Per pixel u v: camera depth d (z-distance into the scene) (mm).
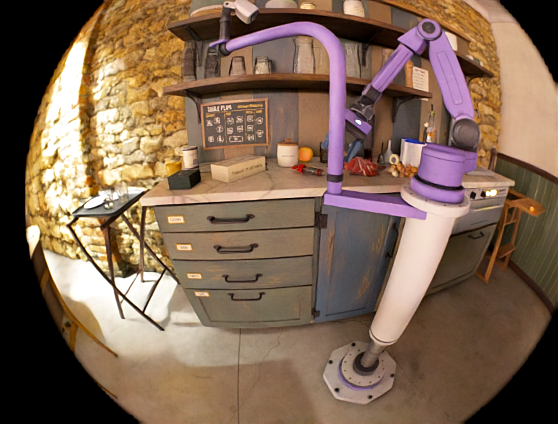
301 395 653
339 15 643
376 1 790
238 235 709
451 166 314
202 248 709
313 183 694
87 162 888
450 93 368
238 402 587
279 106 1000
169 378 609
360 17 652
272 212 694
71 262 1135
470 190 803
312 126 1065
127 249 1222
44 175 801
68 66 464
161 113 967
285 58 904
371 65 967
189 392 571
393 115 1087
